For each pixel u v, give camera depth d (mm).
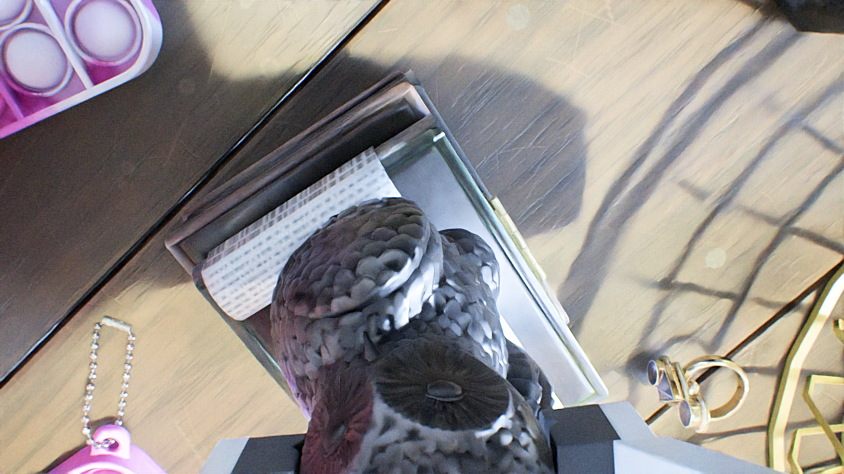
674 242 238
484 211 164
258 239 156
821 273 247
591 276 239
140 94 205
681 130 226
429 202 162
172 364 233
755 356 255
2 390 231
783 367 258
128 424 239
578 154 225
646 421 262
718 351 253
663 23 214
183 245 171
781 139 230
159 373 234
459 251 149
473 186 162
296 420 245
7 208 212
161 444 242
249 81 207
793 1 206
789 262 245
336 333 120
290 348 130
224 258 158
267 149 214
